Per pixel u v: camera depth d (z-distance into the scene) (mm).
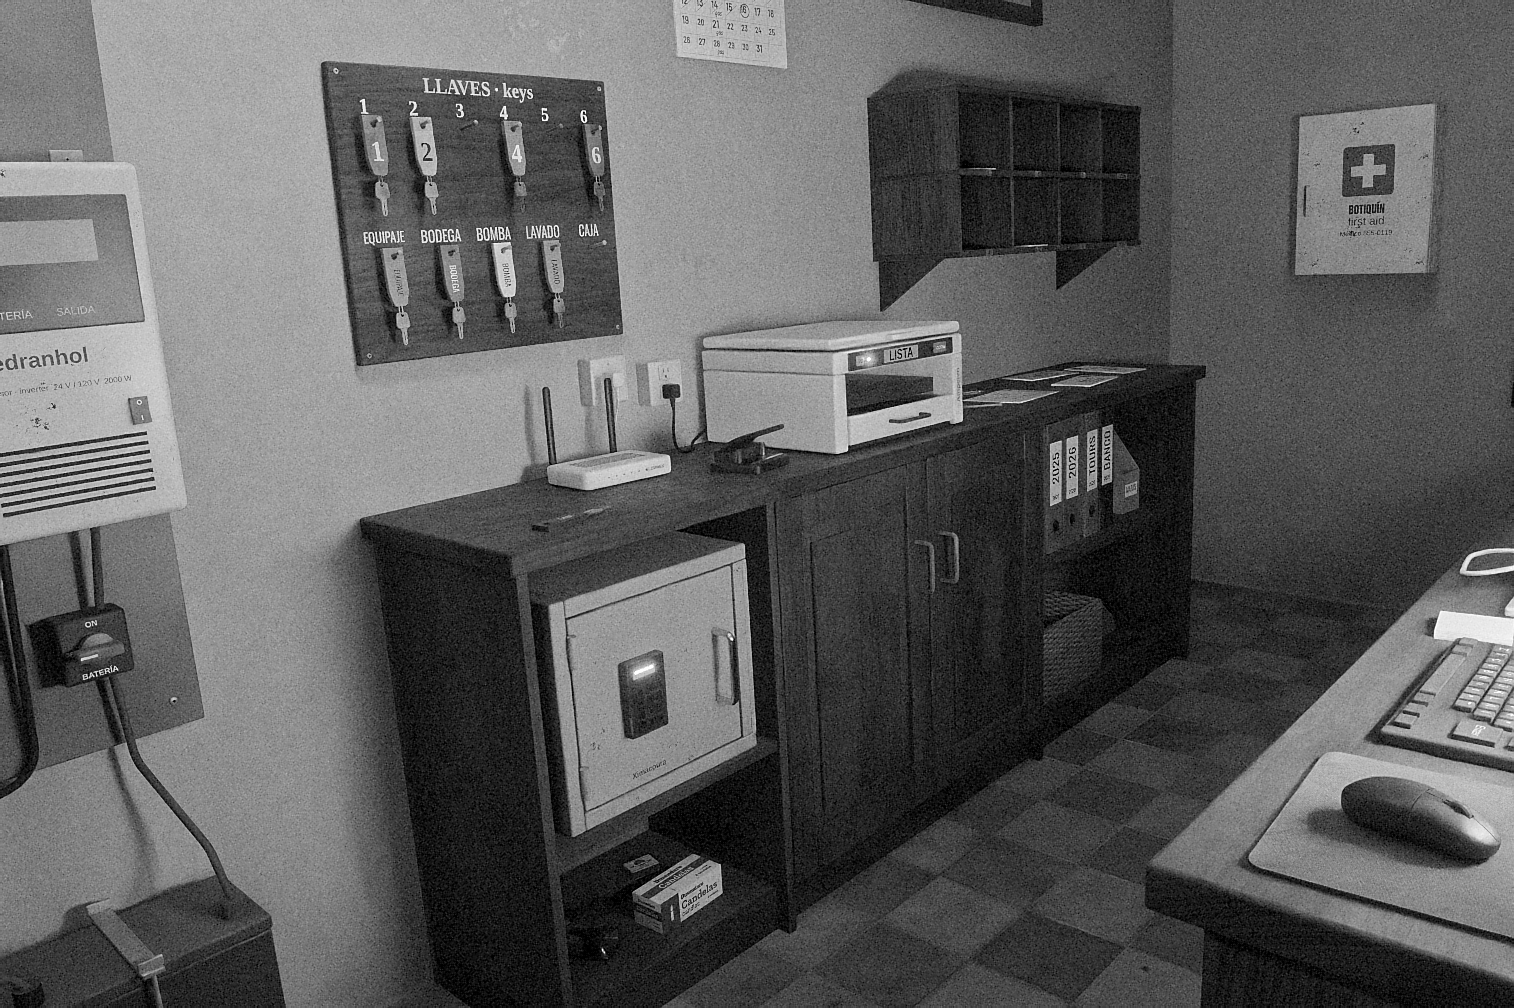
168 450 1466
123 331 1410
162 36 1523
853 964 1999
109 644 1470
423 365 1871
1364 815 838
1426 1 3230
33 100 1404
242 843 1729
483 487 1982
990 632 2505
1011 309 3177
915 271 2651
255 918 1526
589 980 1850
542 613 1645
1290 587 3854
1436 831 801
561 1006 1715
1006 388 2916
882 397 2259
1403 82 3315
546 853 1657
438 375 1894
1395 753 980
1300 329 3662
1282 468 3789
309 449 1744
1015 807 2522
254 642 1712
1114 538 2914
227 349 1636
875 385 2287
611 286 2117
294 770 1780
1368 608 3663
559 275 1996
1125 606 3445
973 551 2418
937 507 2295
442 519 1767
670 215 2227
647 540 1974
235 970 1505
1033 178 2803
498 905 1788
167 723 1611
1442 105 3205
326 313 1740
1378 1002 753
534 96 1949
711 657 1889
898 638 2250
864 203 2658
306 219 1701
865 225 2669
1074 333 3455
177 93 1546
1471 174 3242
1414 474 3513
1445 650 1205
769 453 2176
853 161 2613
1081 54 3317
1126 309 3693
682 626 1833
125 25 1488
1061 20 3216
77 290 1364
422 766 1874
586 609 1683
